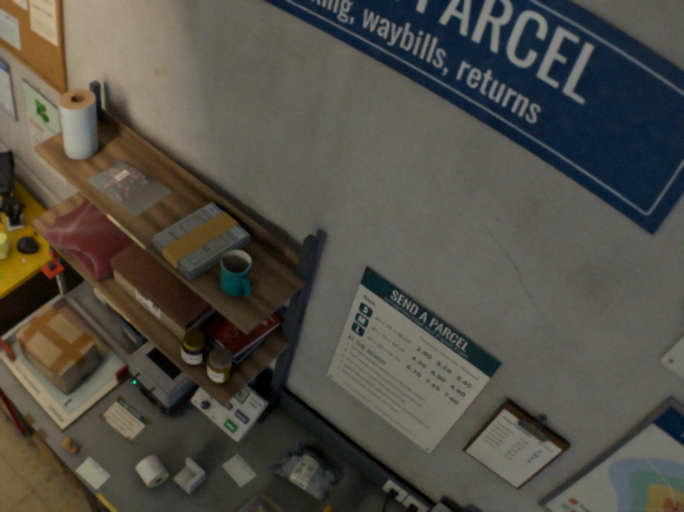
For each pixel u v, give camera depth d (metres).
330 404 2.075
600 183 1.027
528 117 1.050
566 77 0.960
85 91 1.683
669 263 1.023
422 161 1.269
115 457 1.984
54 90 2.129
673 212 0.967
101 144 1.828
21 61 2.156
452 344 1.515
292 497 2.033
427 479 1.962
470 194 1.238
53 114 2.230
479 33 1.016
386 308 1.598
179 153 1.814
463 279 1.379
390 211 1.406
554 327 1.284
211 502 1.960
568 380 1.338
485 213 1.240
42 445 2.613
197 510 1.930
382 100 1.244
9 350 2.063
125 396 2.145
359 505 2.061
